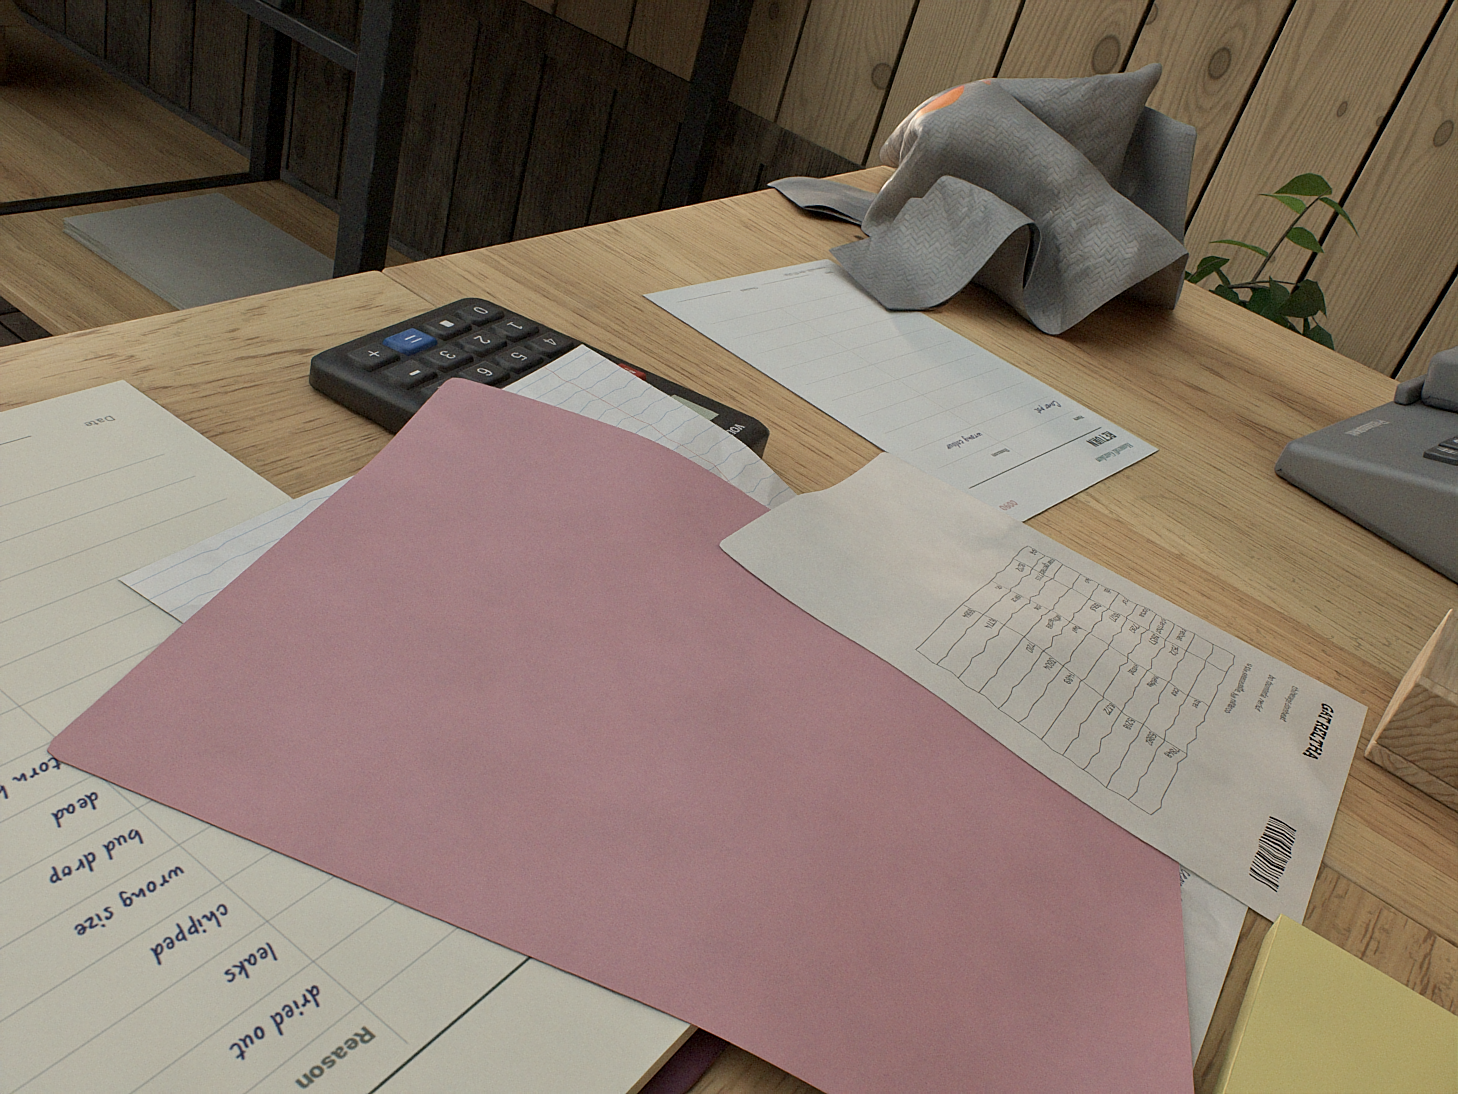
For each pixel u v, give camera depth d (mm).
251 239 2198
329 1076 264
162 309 1989
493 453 454
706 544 445
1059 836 394
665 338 606
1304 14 1504
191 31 2595
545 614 398
